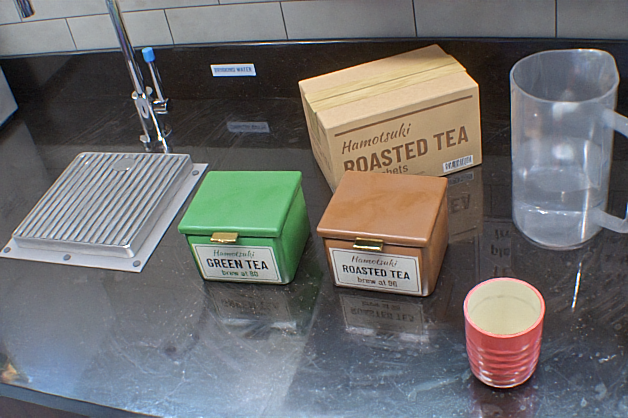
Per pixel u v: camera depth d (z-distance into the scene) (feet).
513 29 3.190
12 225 3.298
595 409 2.034
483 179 2.974
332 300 2.582
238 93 3.831
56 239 3.031
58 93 4.196
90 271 2.933
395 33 3.380
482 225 2.756
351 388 2.264
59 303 2.807
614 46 3.057
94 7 3.751
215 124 3.687
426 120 2.845
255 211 2.592
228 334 2.534
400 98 2.820
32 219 3.186
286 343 2.458
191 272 2.825
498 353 2.014
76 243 2.984
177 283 2.788
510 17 3.156
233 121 3.679
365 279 2.541
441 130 2.893
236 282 2.738
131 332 2.617
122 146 3.682
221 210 2.630
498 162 3.047
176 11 3.633
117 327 2.649
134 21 3.744
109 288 2.830
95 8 3.754
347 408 2.206
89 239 2.990
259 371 2.380
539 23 3.133
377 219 2.445
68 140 3.843
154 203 3.117
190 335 2.559
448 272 2.592
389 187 2.571
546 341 2.269
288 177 2.720
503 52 3.246
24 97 4.299
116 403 2.362
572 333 2.273
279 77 3.692
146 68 3.890
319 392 2.272
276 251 2.567
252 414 2.245
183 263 2.876
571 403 2.068
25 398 2.529
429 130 2.877
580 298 2.382
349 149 2.828
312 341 2.446
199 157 3.468
